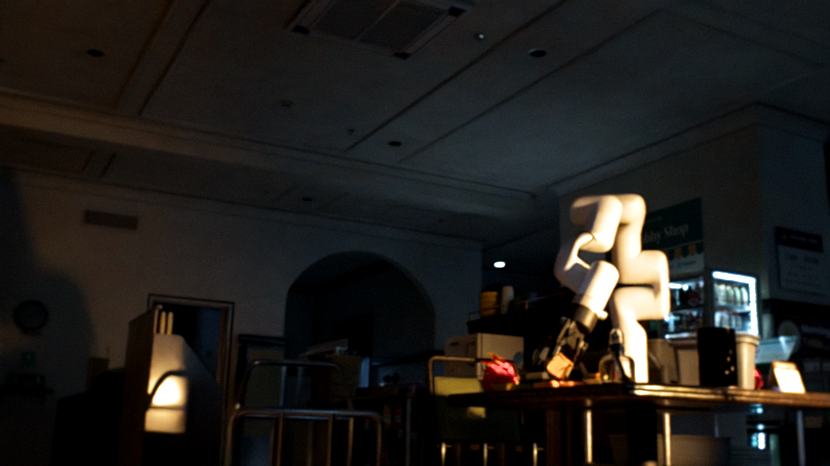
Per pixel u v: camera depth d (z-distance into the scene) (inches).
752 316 256.54
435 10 208.56
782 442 242.85
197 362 193.63
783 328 252.30
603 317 84.12
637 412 86.20
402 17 212.63
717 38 221.39
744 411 90.09
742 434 149.30
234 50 236.19
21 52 239.94
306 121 288.13
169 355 191.01
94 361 242.61
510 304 168.52
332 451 119.11
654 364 117.06
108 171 347.10
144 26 223.21
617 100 263.52
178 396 190.14
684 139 290.04
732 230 268.02
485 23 217.37
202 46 234.15
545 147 307.22
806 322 257.66
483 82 253.21
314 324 576.84
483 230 429.54
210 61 243.49
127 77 255.65
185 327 535.84
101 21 220.88
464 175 340.67
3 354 336.16
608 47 228.50
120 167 342.81
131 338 215.37
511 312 167.55
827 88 249.68
